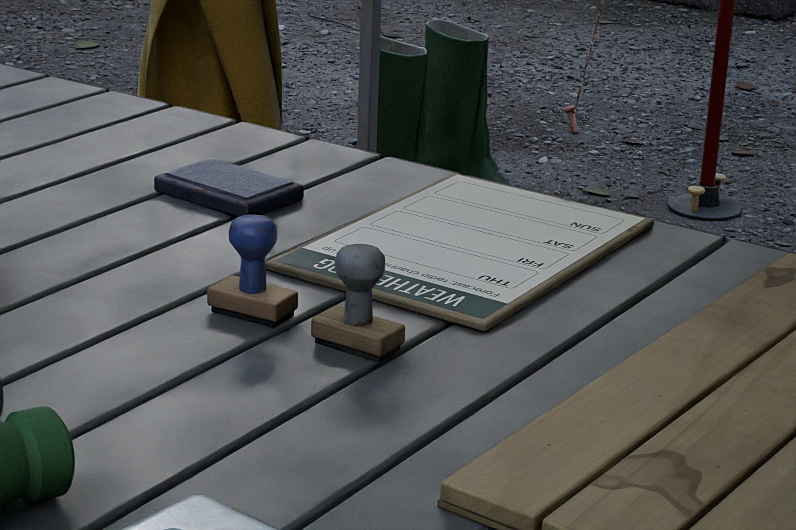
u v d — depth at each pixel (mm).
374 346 910
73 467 745
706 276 1054
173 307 984
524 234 1096
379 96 3080
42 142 1267
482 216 1126
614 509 742
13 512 750
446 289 1001
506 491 754
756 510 746
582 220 1126
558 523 729
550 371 912
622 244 1099
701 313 958
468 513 757
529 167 3627
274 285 972
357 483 789
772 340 927
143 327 948
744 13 5106
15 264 1031
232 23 2270
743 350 911
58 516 748
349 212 1143
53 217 1113
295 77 4267
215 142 1282
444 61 3197
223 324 956
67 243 1068
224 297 961
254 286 958
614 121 3993
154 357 911
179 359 909
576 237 1095
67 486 748
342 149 1278
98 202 1144
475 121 3238
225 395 870
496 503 745
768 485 768
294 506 764
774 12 5056
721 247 1106
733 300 978
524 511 738
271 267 1033
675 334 928
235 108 2438
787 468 784
